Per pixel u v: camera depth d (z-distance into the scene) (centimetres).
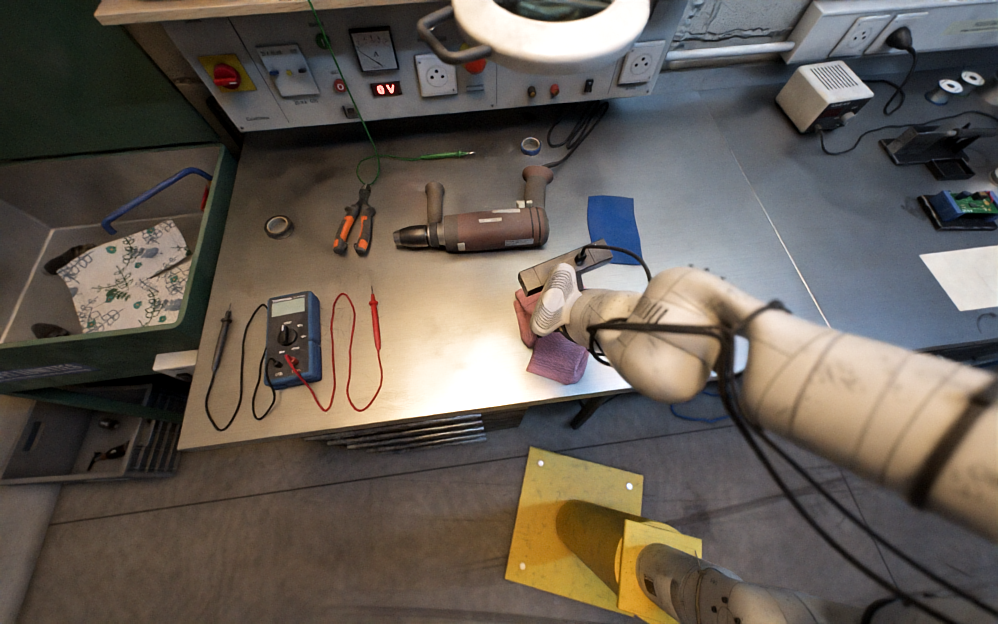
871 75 98.0
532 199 74.1
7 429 122.3
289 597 121.5
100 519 130.9
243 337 66.2
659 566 56.9
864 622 28.7
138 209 100.1
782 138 88.1
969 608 22.6
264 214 78.3
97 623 118.6
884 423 16.6
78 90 70.9
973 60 98.3
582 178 82.7
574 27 31.1
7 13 58.6
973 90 95.5
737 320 23.4
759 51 85.2
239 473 137.2
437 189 76.7
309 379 61.4
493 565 125.2
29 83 68.6
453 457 139.6
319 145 87.0
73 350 69.3
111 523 130.4
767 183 82.1
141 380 147.1
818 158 85.3
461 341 66.3
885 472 17.0
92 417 144.2
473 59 31.9
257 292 70.4
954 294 70.2
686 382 25.1
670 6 66.9
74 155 90.4
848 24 81.0
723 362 22.4
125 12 53.2
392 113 78.6
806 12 81.6
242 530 129.5
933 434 15.5
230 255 74.0
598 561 75.7
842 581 123.4
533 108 92.5
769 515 131.6
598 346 34.0
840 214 78.4
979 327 67.5
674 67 90.5
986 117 91.2
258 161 84.8
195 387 62.7
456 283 71.3
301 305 64.8
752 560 125.9
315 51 65.8
